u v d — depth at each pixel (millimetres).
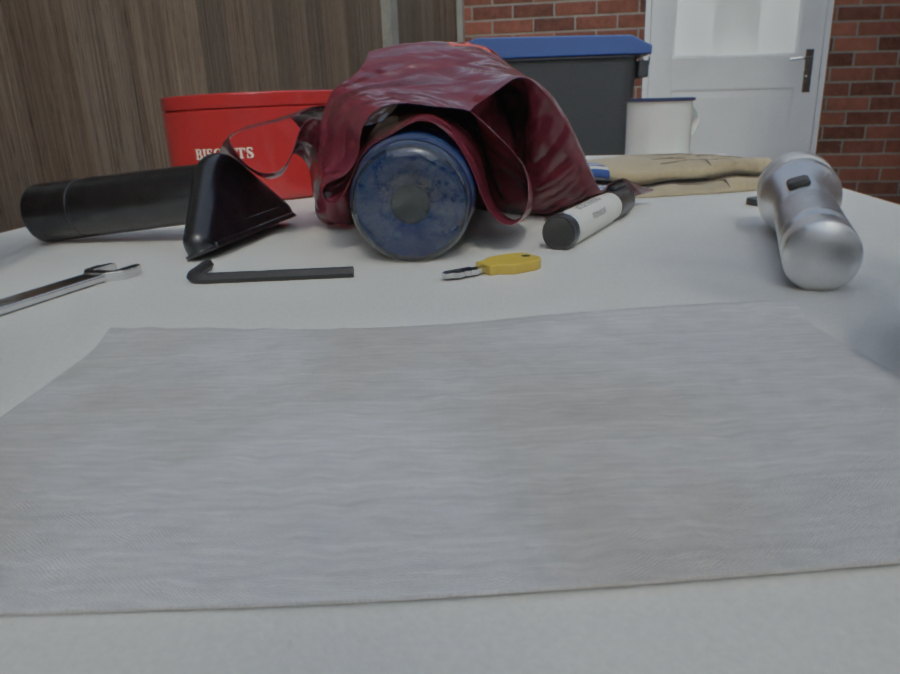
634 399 168
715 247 347
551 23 3510
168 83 874
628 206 441
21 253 406
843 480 128
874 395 164
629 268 310
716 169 559
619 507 123
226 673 92
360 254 361
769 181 360
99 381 192
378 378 187
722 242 359
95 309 275
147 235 450
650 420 156
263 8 1158
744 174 571
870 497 122
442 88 360
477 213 486
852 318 229
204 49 967
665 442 146
